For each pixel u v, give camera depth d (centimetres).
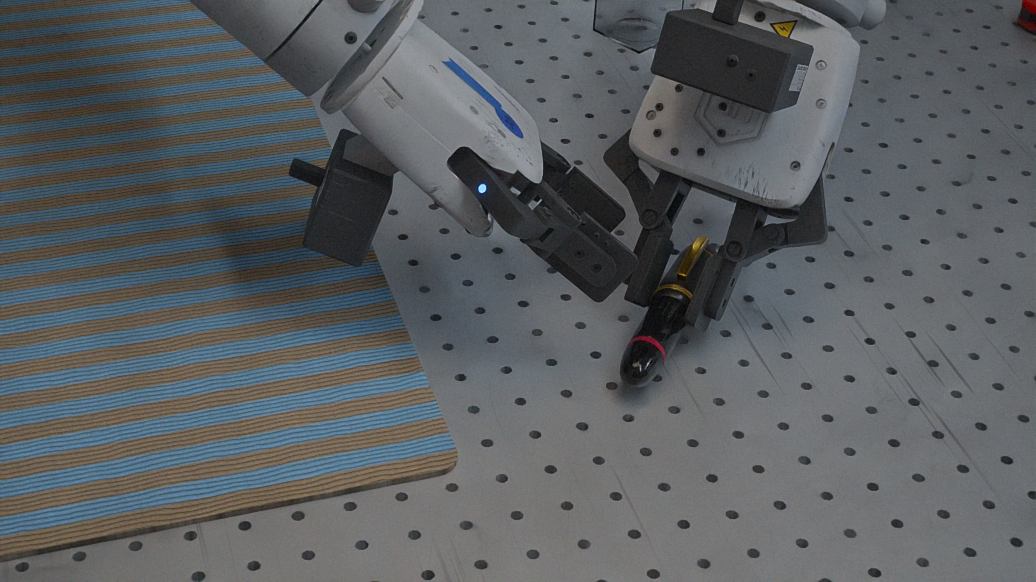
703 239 88.3
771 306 88.6
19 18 109.4
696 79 77.3
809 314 88.1
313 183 82.4
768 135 81.6
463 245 91.7
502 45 110.3
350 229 79.6
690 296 85.0
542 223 76.8
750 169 81.7
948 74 110.0
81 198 93.0
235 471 76.0
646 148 83.7
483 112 77.0
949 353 86.0
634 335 82.5
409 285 88.5
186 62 105.8
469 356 84.0
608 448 78.9
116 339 83.2
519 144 77.8
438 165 76.5
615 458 78.4
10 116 99.6
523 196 78.8
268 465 76.4
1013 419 82.0
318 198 80.0
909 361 85.3
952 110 106.2
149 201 93.1
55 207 92.2
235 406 79.6
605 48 110.6
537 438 80.1
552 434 79.6
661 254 85.3
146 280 87.2
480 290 88.5
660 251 84.9
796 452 79.3
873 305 89.1
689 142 82.9
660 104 83.6
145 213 92.1
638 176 85.6
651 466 78.1
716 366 84.3
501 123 77.9
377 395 80.7
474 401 81.2
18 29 108.2
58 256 88.5
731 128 82.4
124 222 91.3
